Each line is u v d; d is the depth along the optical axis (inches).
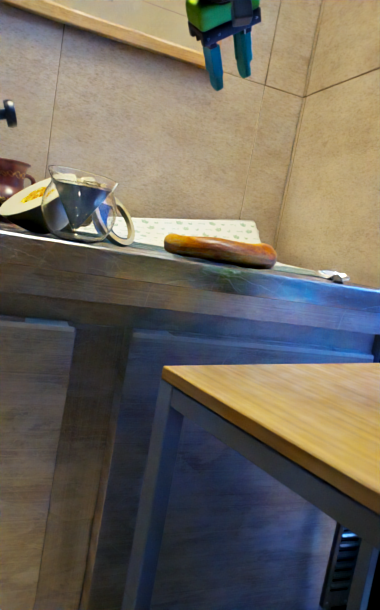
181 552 34.09
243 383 21.50
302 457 15.34
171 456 22.22
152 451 22.33
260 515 35.98
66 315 30.33
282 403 19.58
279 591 37.99
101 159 53.03
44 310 29.80
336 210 51.41
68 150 51.67
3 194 44.23
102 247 28.05
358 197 48.46
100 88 51.69
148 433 31.50
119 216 54.83
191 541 34.22
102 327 31.27
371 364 31.47
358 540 42.04
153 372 30.84
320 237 53.40
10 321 27.23
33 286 27.42
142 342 30.19
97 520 32.20
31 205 30.87
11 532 29.45
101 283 28.75
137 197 55.17
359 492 13.66
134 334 29.88
